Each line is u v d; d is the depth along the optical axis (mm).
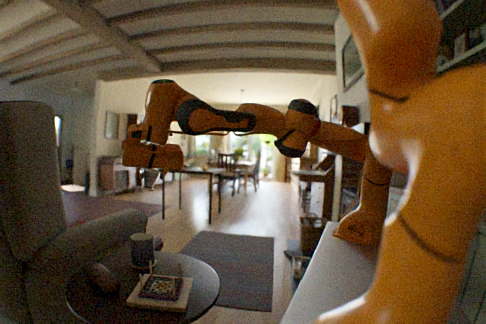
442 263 175
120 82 4837
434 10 172
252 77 5846
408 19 177
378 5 190
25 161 498
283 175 8832
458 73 143
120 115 4986
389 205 1194
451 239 170
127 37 2825
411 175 200
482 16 666
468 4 636
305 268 1559
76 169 5354
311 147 6005
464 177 142
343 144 799
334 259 637
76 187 5101
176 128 8238
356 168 2267
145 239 749
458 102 133
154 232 2591
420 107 182
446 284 174
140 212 1131
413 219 196
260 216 3648
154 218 3172
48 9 1898
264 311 1272
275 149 9141
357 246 733
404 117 212
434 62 224
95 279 513
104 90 4332
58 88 5067
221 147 9140
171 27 2733
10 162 447
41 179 566
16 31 2024
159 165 722
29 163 514
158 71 3937
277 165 8993
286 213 3897
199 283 627
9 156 443
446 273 174
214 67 3836
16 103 464
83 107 6188
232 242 2449
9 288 468
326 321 269
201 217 3421
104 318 412
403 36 189
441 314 176
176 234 2596
